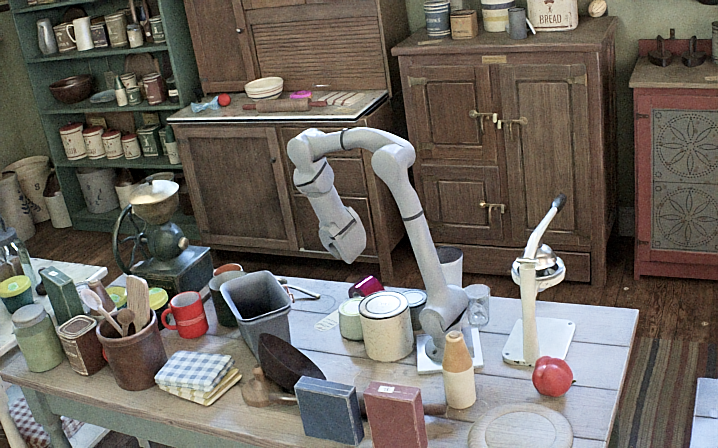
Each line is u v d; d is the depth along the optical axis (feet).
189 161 12.450
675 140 9.762
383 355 5.665
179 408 5.528
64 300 6.197
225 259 13.512
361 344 5.964
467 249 11.507
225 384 5.643
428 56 10.461
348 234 5.957
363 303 5.739
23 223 15.542
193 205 12.932
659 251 10.511
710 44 10.215
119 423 6.072
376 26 11.243
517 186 10.695
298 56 12.005
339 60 11.750
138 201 6.506
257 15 11.951
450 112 10.631
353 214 5.969
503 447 4.600
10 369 6.301
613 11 10.738
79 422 8.345
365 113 10.983
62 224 15.947
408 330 5.674
